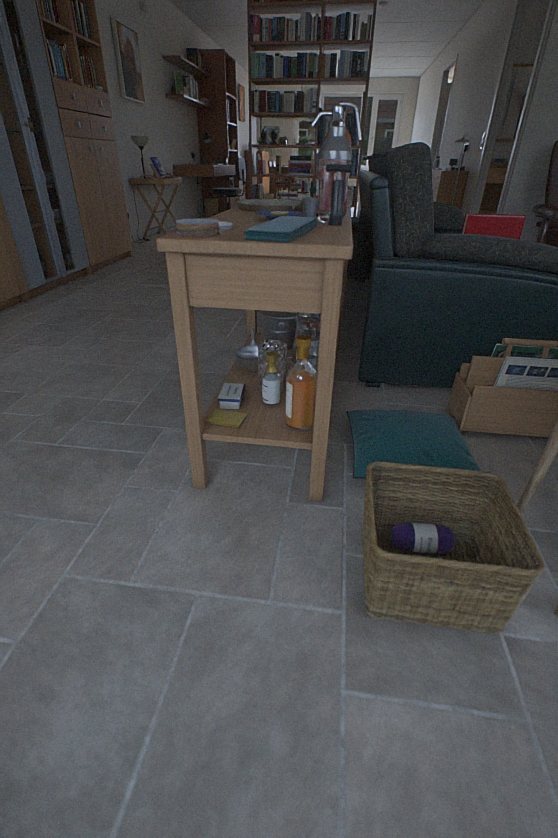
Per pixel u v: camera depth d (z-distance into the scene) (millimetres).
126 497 1237
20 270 2780
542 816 643
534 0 4926
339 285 914
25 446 1449
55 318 2612
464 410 1499
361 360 1810
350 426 1488
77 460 1386
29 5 2676
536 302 1590
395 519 1106
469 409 1492
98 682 799
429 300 1639
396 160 1471
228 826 629
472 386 1545
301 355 1110
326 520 1170
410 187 1505
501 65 4535
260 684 800
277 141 5385
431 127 8225
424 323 1687
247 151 10206
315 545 1093
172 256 932
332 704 772
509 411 1475
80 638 872
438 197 5644
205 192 7475
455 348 1720
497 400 1460
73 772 681
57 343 2260
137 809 644
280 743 719
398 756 706
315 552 1073
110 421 1595
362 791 666
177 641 869
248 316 1840
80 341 2289
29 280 2880
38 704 765
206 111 6861
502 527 951
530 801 658
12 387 1820
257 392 1404
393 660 842
